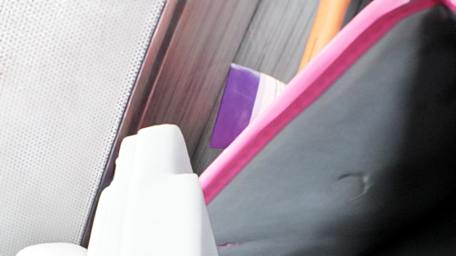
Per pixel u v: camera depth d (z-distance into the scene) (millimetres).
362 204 216
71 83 383
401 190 225
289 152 145
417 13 94
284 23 424
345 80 117
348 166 176
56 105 389
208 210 160
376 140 164
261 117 123
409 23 100
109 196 74
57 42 349
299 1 406
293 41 420
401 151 184
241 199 163
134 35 387
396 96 137
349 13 369
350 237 279
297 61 420
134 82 422
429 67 124
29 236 465
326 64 108
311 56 374
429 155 204
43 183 435
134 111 469
